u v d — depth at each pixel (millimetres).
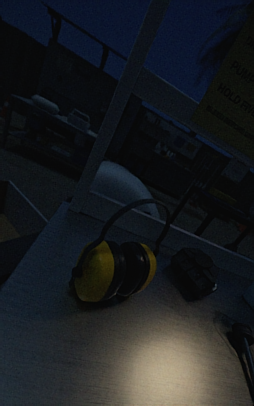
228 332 355
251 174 5798
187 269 410
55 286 264
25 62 4200
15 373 170
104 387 192
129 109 4536
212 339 320
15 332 196
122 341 242
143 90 362
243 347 321
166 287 382
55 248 327
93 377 195
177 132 4933
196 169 5325
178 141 4922
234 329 347
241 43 338
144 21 314
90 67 4115
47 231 355
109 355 220
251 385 278
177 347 274
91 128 4669
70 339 215
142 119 4711
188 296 391
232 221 5942
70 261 318
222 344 321
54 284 266
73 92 4302
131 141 5118
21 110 4611
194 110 384
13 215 1341
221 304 424
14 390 161
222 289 486
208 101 376
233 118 394
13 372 170
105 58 4078
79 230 407
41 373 178
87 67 4111
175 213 2287
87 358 207
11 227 1340
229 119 394
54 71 4103
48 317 224
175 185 4945
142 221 500
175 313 331
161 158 4597
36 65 4237
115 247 264
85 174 424
